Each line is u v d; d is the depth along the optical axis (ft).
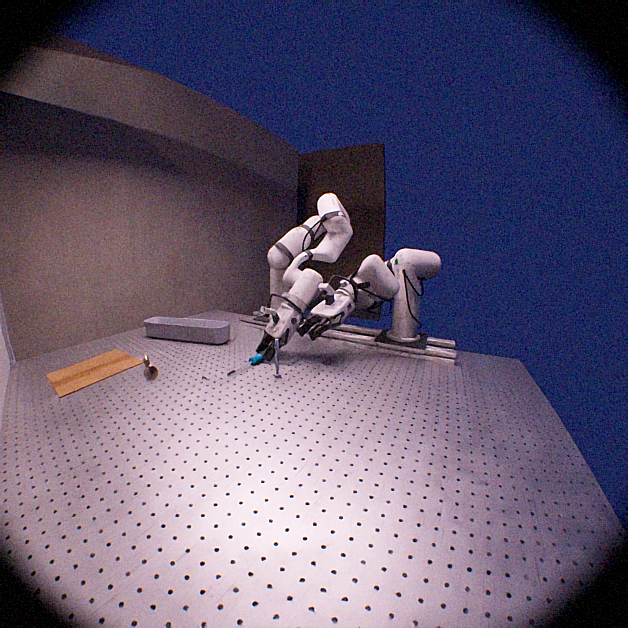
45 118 2.240
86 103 2.859
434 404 1.645
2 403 0.918
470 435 1.245
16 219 2.443
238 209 8.318
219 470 1.037
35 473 0.615
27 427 0.868
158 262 5.957
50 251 3.285
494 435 1.195
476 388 1.811
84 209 3.791
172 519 0.700
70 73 2.200
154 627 0.271
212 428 1.363
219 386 1.886
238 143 7.520
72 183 3.345
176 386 1.808
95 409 1.291
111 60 2.793
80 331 4.178
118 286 4.994
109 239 4.551
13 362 1.513
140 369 2.013
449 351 2.364
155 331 2.871
